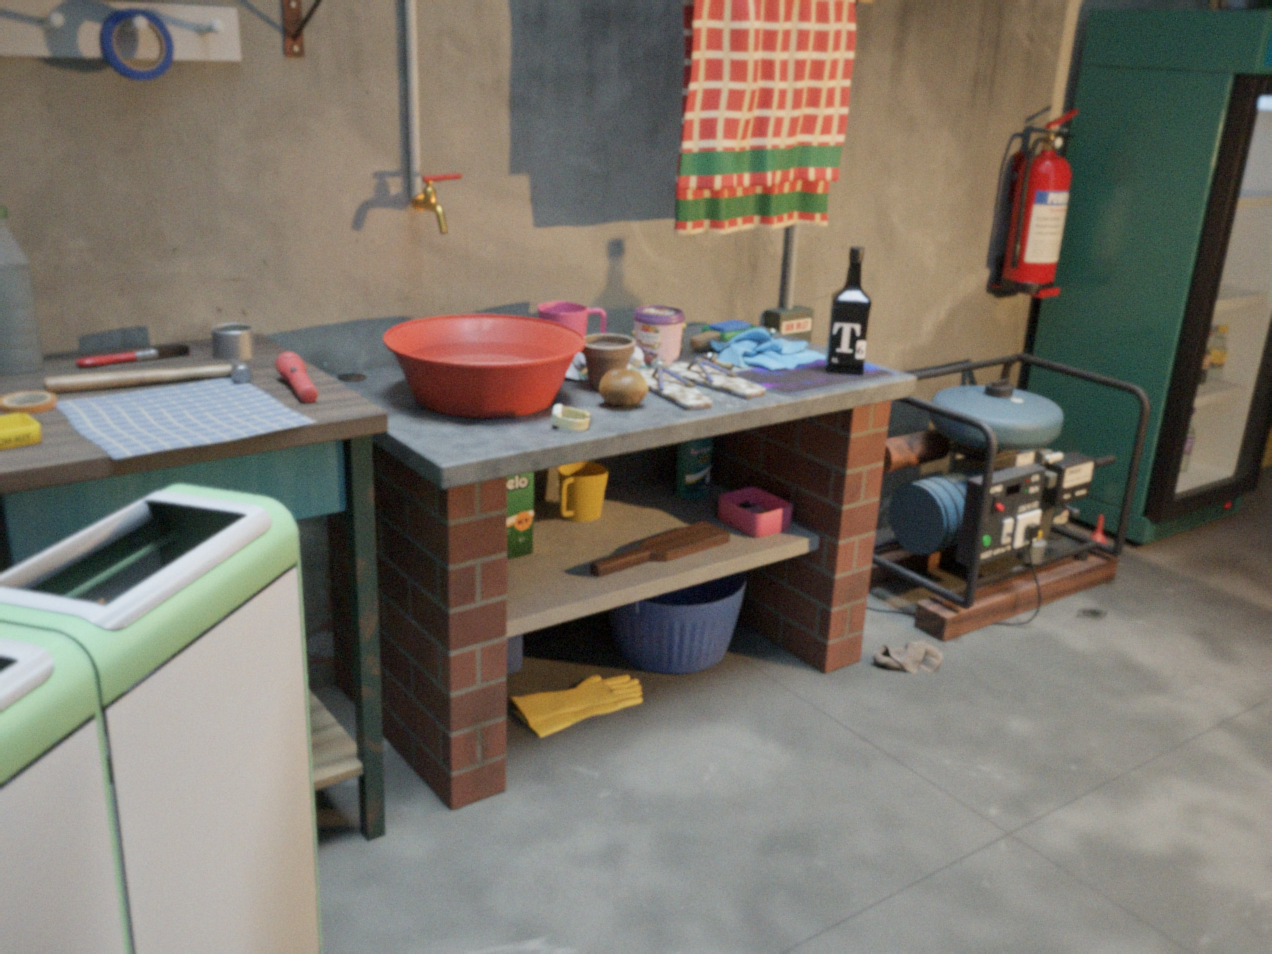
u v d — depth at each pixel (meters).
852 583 2.816
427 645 2.266
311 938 1.745
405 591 2.307
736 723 2.645
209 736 1.417
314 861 1.726
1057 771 2.528
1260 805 2.451
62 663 1.173
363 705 2.119
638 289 2.889
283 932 1.660
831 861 2.223
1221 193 3.243
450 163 2.506
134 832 1.302
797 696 2.763
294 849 1.658
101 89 2.089
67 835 1.197
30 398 1.918
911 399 3.035
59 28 2.010
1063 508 3.379
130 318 2.230
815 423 2.735
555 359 2.218
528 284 2.705
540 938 2.007
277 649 1.541
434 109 2.449
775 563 2.936
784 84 2.554
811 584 2.842
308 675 2.684
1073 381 3.705
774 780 2.452
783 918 2.076
